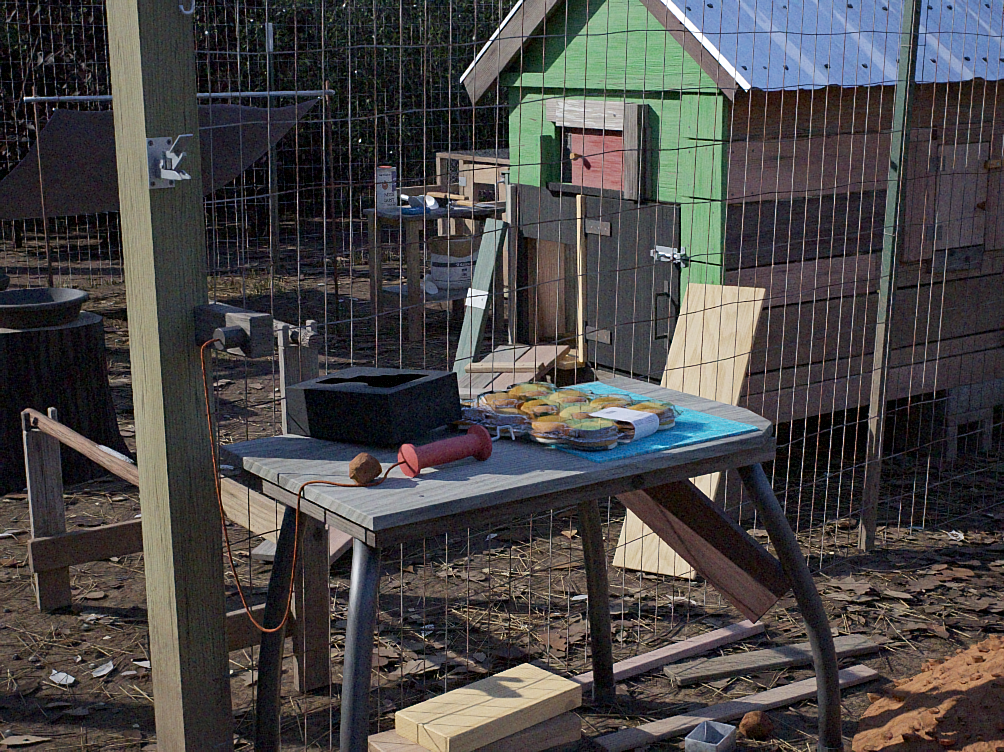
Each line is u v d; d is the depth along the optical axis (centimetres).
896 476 436.7
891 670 306.1
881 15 416.7
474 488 216.5
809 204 402.1
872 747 268.9
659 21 388.9
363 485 218.0
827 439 476.7
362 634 213.1
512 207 456.1
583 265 430.3
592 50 418.2
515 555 375.9
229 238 970.3
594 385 275.9
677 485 265.3
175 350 235.5
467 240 652.7
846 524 393.3
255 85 1136.5
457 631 326.6
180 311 235.1
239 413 521.7
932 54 410.3
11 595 354.4
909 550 373.2
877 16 416.4
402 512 206.9
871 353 426.3
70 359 438.5
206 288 237.6
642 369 416.0
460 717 259.9
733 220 388.5
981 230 438.5
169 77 228.2
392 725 284.9
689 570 356.2
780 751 272.1
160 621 246.7
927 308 434.2
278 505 314.0
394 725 283.4
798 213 400.5
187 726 246.9
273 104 801.8
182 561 241.8
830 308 412.6
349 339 638.2
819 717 266.1
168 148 229.4
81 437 316.1
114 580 362.5
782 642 320.5
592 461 228.9
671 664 308.3
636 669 304.2
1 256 905.6
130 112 229.1
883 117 411.9
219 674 249.7
